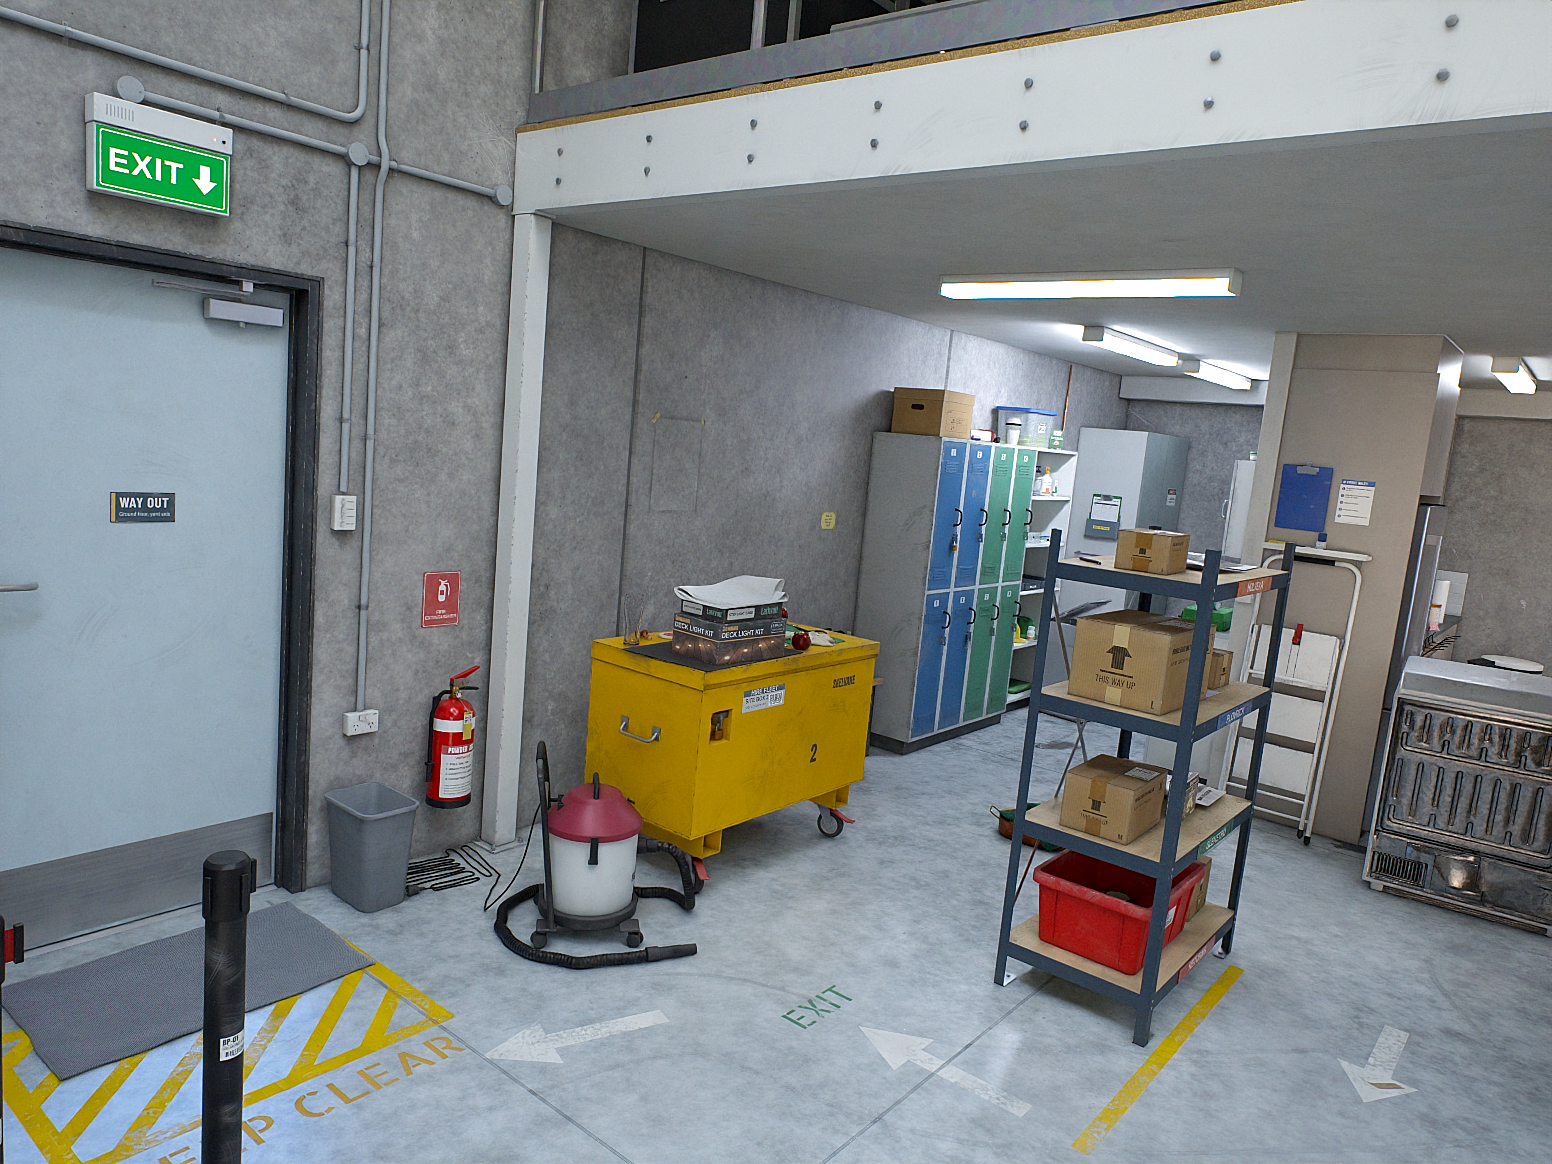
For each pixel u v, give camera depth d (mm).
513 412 3979
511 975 3275
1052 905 3437
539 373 3997
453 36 3640
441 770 3896
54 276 2938
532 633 4321
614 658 4018
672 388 4717
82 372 3027
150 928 3358
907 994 3378
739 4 3644
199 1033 2840
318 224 3383
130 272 3081
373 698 3804
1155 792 3396
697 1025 3094
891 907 4003
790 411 5390
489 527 4075
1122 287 4000
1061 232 3427
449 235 3748
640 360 4550
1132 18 3030
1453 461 7429
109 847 3285
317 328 3428
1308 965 3837
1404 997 3661
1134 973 3299
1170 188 2771
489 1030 2975
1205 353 6502
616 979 3308
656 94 3442
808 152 3059
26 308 2900
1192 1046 3225
